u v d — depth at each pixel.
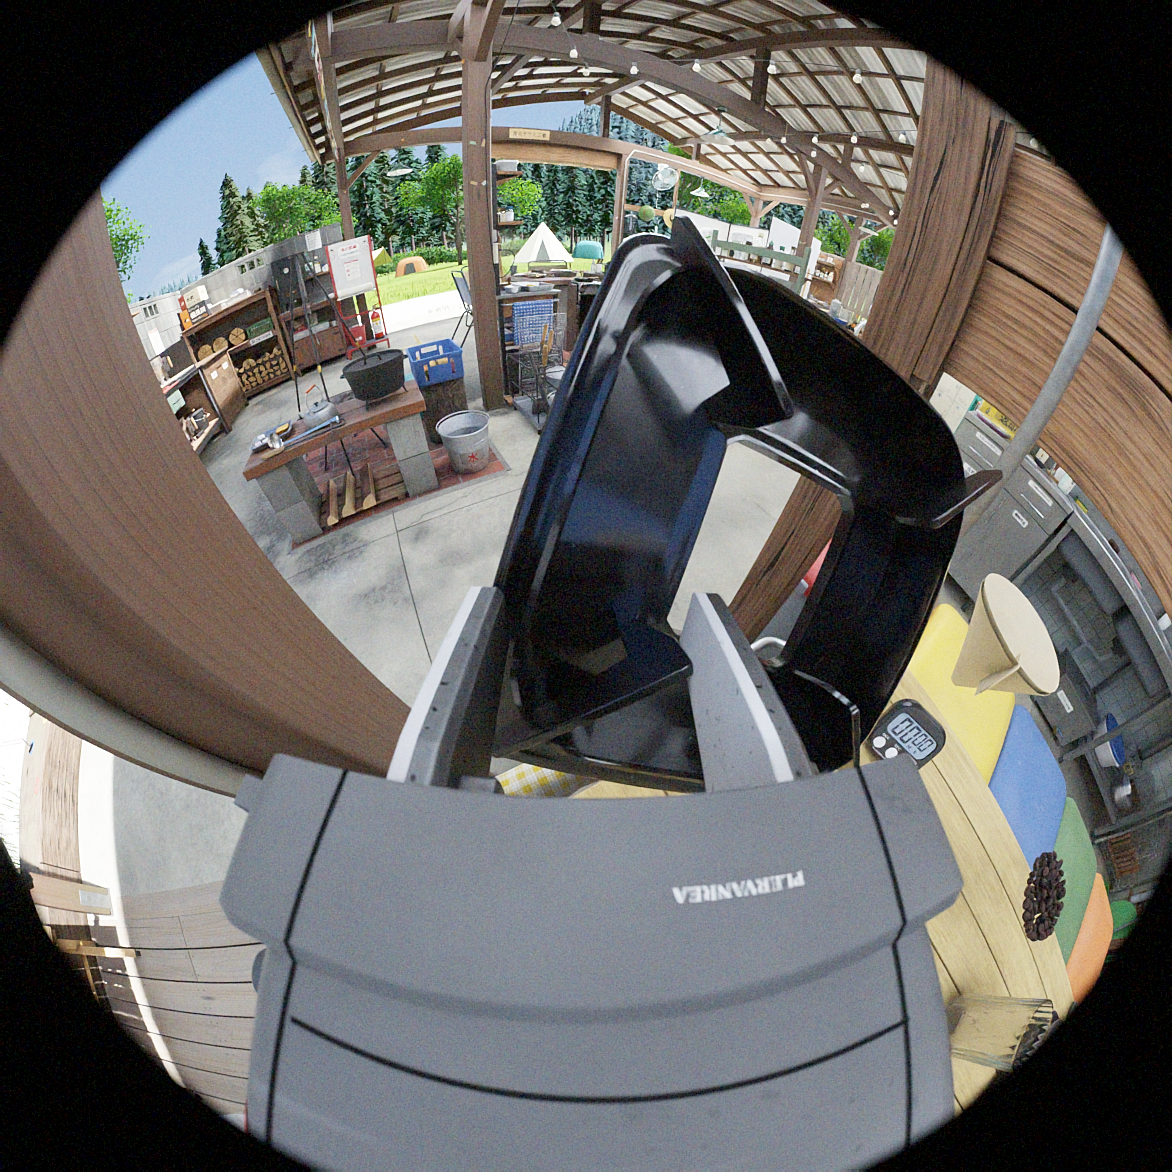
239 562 0.143
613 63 0.635
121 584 0.055
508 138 1.983
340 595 1.205
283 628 0.176
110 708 0.057
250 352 2.620
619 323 0.106
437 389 1.570
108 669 0.055
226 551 0.131
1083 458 0.103
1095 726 0.552
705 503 0.121
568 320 2.737
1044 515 0.745
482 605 0.085
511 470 1.697
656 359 0.111
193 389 1.751
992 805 0.187
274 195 7.923
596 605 0.134
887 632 0.129
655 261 0.099
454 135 1.729
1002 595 0.141
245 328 2.246
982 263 0.101
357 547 1.359
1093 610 0.721
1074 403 0.093
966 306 0.141
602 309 0.102
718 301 0.071
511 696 0.142
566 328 2.800
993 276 0.104
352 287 2.628
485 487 1.609
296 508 1.226
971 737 0.400
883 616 0.134
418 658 1.077
